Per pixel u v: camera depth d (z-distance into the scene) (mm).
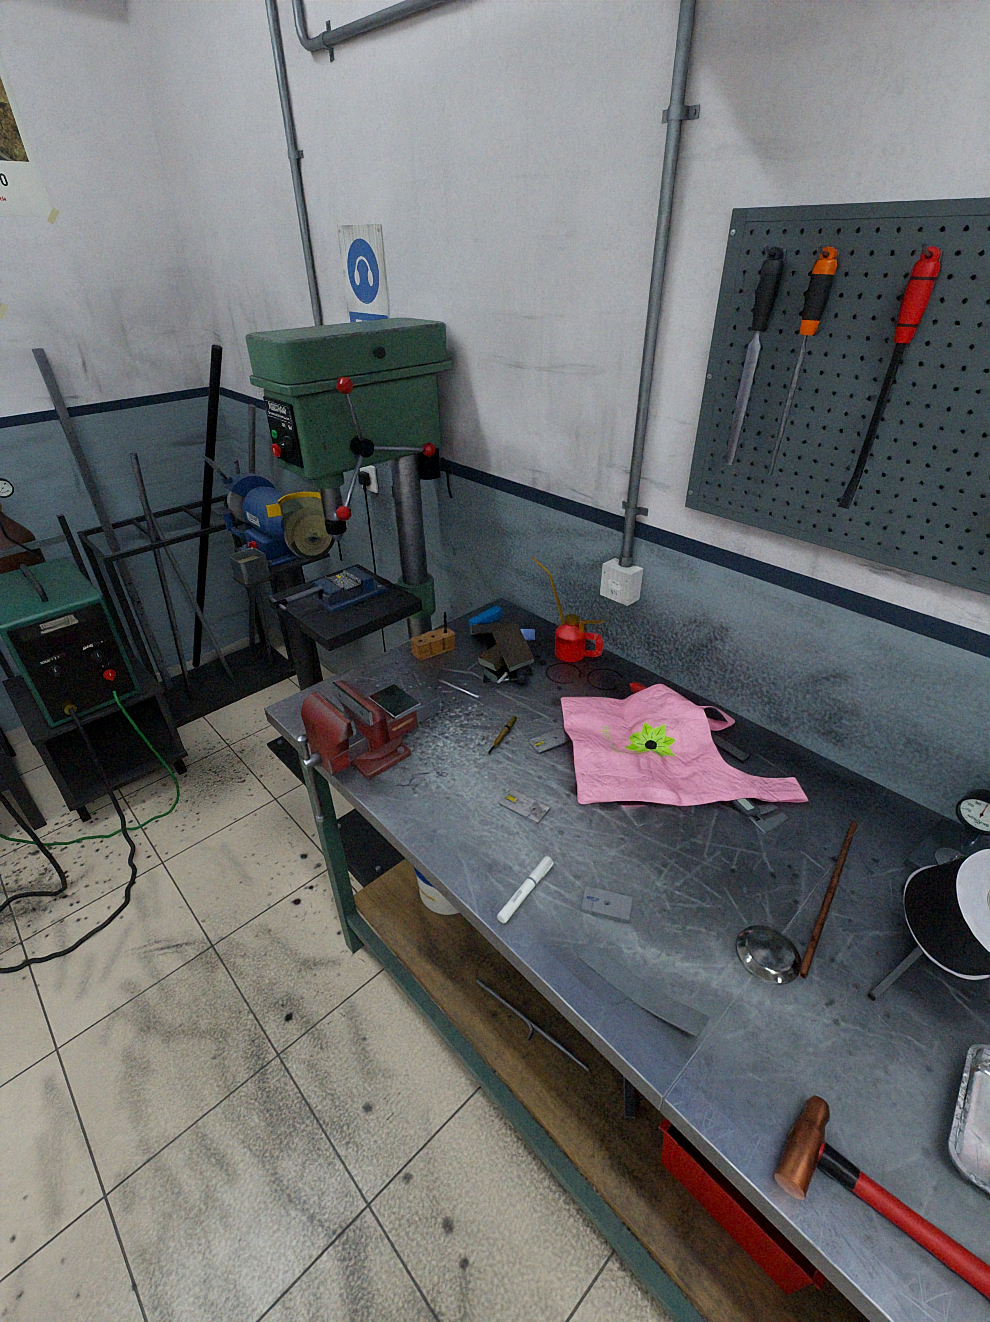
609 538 1367
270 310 2038
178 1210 1339
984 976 831
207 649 3021
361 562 2256
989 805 878
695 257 1009
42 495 2324
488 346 1408
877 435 918
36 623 1844
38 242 2046
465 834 1041
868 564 998
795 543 1071
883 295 835
